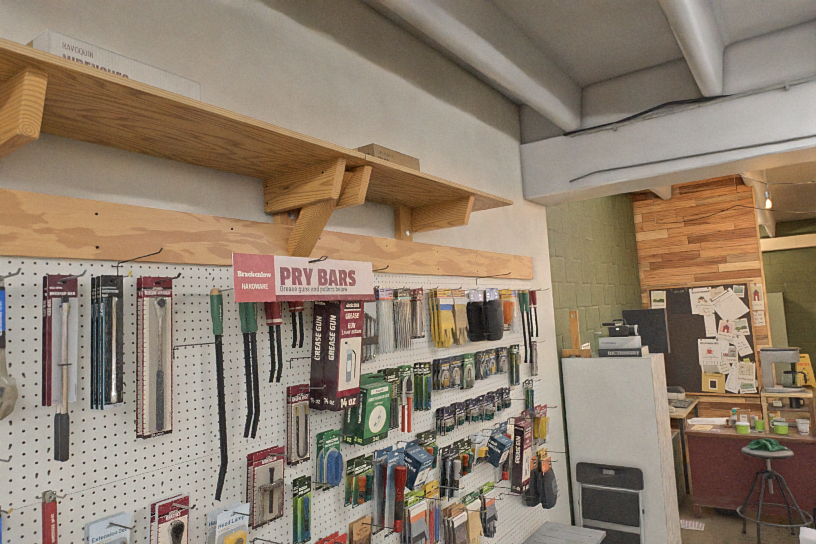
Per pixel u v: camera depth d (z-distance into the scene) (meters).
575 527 3.312
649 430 3.753
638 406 3.798
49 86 1.118
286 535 1.809
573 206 4.735
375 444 2.228
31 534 1.227
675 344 6.236
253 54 1.955
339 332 1.850
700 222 6.138
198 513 1.561
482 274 3.080
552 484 3.198
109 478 1.374
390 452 2.112
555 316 4.137
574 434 4.049
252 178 1.898
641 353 3.851
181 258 1.571
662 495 3.695
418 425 2.476
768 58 3.071
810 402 4.281
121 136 1.428
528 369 3.519
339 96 2.320
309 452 1.879
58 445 1.261
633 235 6.458
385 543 2.213
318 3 2.267
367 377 2.054
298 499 1.802
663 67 3.386
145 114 1.292
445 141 3.023
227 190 1.808
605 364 3.935
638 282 6.436
